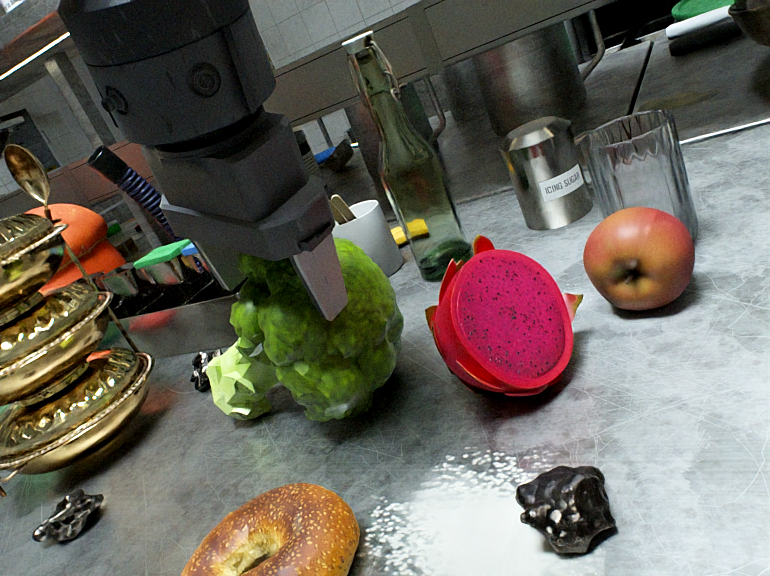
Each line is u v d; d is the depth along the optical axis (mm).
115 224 2023
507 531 309
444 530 326
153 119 307
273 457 455
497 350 374
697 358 366
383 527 347
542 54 958
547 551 290
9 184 3801
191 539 409
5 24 800
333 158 1346
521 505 296
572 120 954
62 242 556
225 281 446
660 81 947
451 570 303
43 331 513
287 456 449
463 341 368
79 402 536
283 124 345
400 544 330
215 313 669
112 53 288
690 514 277
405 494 363
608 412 356
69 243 888
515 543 301
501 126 1033
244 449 482
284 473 432
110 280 770
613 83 1058
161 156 342
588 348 417
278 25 4071
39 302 542
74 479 556
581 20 3295
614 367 389
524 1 698
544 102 981
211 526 412
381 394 471
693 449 308
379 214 670
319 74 842
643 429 334
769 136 604
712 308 402
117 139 5971
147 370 590
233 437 506
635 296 413
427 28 753
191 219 378
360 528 354
